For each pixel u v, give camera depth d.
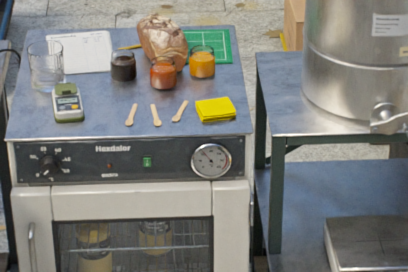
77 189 2.257
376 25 2.254
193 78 2.434
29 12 4.839
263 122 2.795
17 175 2.258
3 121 2.734
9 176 2.823
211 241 2.327
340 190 2.782
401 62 2.302
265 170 2.866
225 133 2.226
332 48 2.331
